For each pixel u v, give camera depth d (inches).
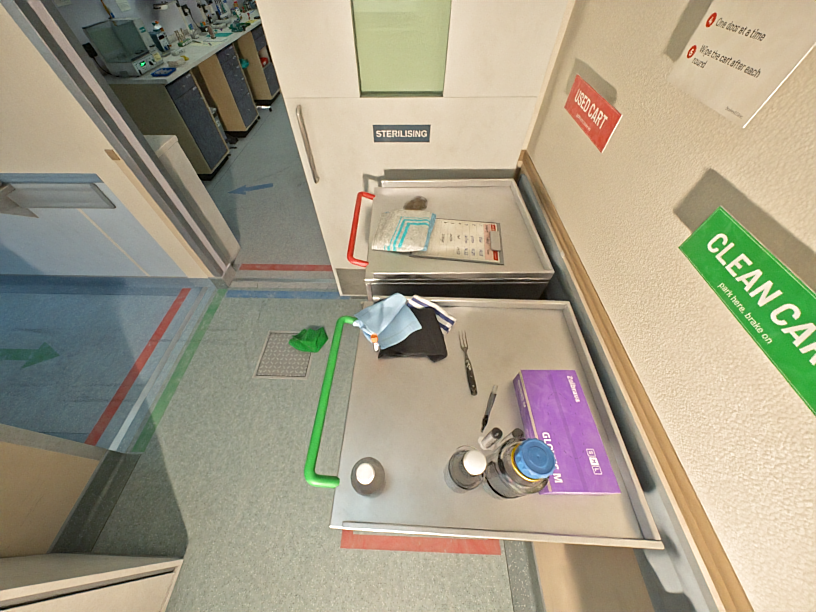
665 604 21.97
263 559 49.09
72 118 50.37
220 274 82.51
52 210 66.14
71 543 50.10
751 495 17.35
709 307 19.96
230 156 135.84
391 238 39.69
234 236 100.58
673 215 22.80
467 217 44.16
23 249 76.51
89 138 53.00
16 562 38.45
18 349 74.49
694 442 20.83
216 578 47.74
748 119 16.07
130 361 71.99
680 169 22.28
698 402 20.60
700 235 18.61
